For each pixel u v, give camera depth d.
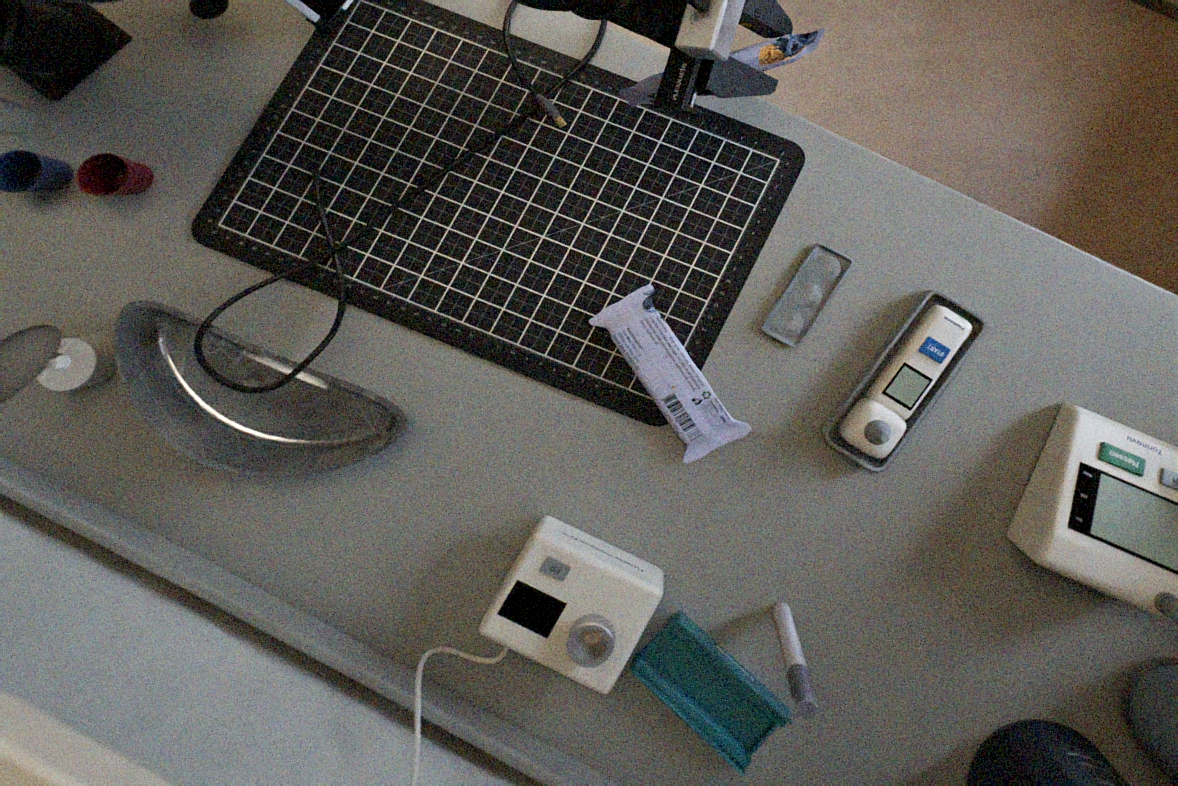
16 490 0.641
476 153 0.721
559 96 0.732
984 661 0.656
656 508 0.673
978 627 0.660
